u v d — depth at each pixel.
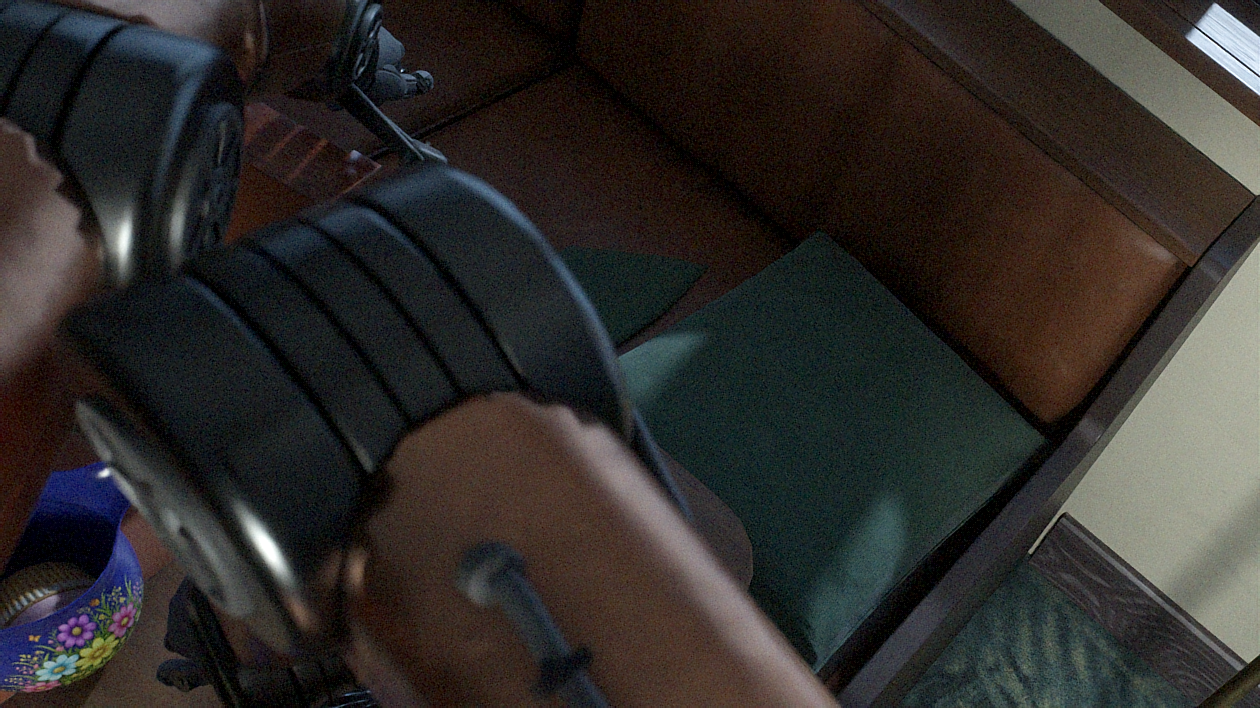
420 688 0.279
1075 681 1.874
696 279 1.489
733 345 1.311
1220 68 1.288
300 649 0.291
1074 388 1.449
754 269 1.527
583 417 0.309
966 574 1.304
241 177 0.853
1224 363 1.543
